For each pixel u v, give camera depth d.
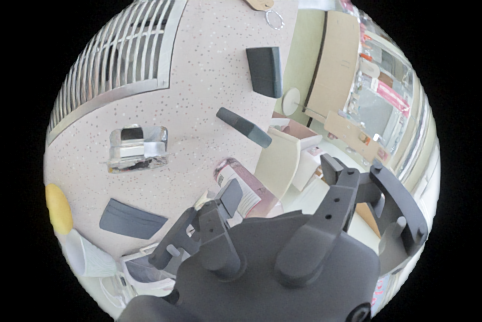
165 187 0.136
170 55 0.057
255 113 0.155
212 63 0.082
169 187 0.140
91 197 0.061
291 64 0.952
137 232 0.130
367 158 0.756
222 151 0.163
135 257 0.137
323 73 1.102
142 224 0.130
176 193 0.154
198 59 0.073
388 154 0.545
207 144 0.140
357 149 0.828
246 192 0.137
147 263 0.186
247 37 0.076
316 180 0.887
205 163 0.157
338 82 1.003
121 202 0.098
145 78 0.091
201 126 0.121
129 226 0.113
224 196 0.099
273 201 0.399
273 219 0.053
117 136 0.066
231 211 0.102
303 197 0.724
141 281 0.118
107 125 0.054
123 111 0.060
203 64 0.079
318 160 0.557
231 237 0.052
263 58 0.080
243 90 0.122
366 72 0.700
